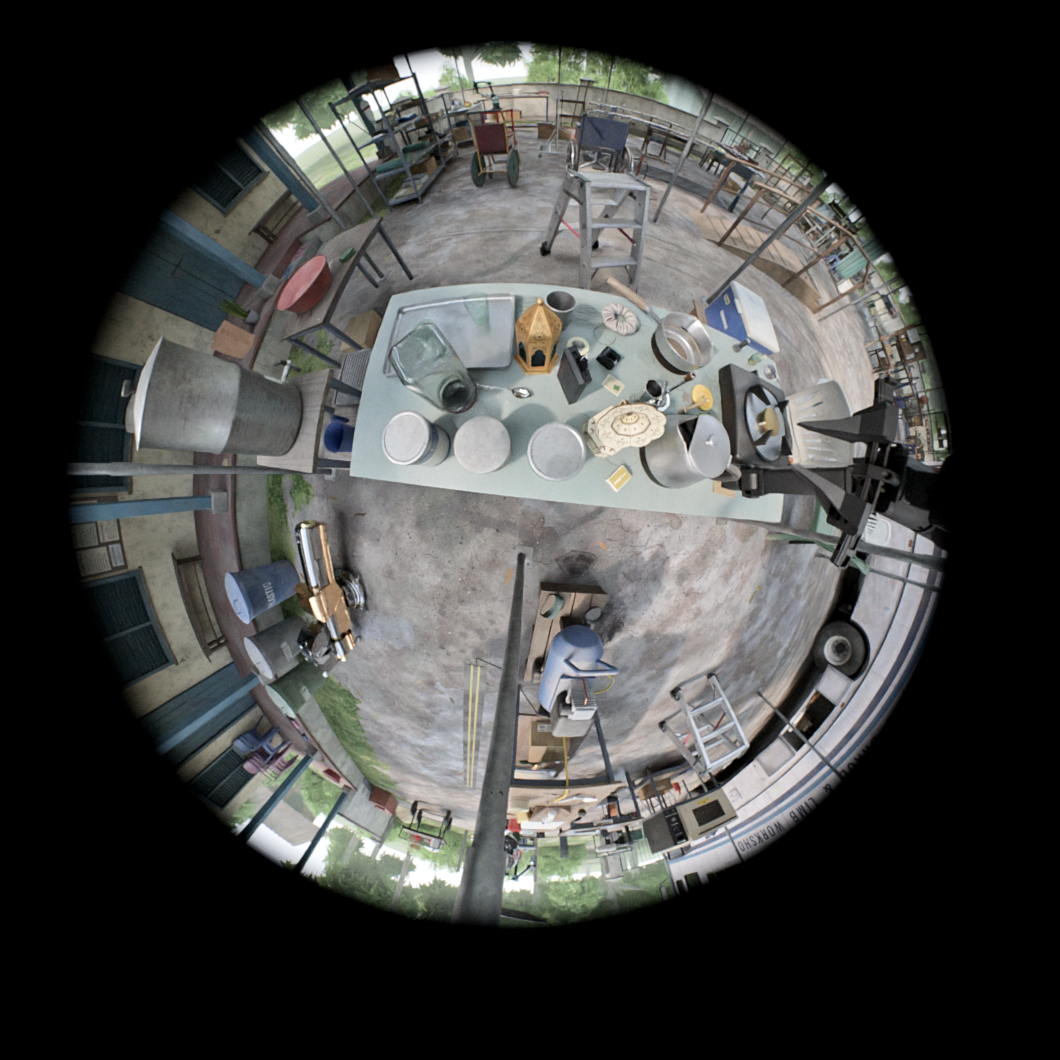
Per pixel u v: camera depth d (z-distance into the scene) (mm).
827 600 942
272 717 1286
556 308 447
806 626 994
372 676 1410
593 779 515
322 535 1076
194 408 154
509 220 1196
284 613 1501
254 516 1307
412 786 1542
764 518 440
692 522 1170
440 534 1300
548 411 493
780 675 1024
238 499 1129
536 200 1161
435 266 1261
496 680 1305
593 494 489
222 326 665
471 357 500
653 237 1086
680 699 1053
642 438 367
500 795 126
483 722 1335
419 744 1424
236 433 271
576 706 578
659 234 1075
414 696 1379
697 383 455
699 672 1165
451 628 1316
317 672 1403
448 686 1342
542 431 388
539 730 928
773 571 1088
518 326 358
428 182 1110
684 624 1181
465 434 404
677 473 371
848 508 51
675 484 404
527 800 471
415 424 386
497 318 492
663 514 1188
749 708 1071
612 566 1222
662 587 1195
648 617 1207
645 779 1051
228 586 801
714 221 891
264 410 326
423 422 383
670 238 1066
